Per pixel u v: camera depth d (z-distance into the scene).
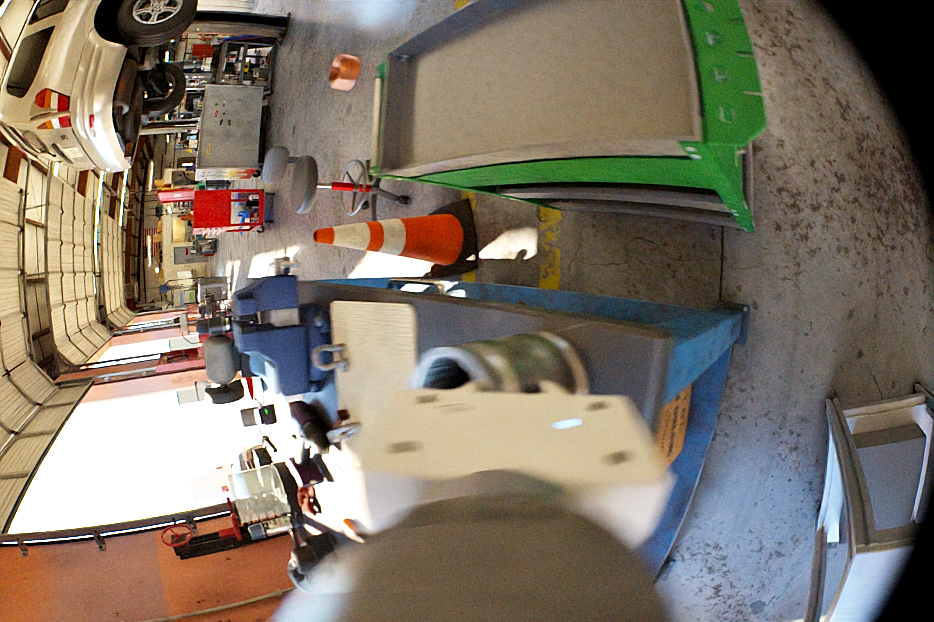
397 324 0.489
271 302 0.680
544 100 0.475
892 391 0.328
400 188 2.101
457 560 0.056
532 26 0.443
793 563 0.555
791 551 0.574
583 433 0.131
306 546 0.878
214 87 4.033
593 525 0.071
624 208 0.901
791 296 0.621
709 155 0.288
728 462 0.818
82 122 1.611
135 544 1.481
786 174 0.550
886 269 0.323
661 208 0.871
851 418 0.401
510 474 0.104
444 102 0.664
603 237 1.129
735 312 0.711
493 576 0.050
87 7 1.080
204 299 4.735
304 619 0.053
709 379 0.730
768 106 0.518
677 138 0.288
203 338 4.365
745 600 0.678
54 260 4.345
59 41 1.084
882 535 0.108
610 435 0.127
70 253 5.219
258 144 4.686
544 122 0.487
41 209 4.501
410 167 0.704
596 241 1.155
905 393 0.281
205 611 1.162
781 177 0.567
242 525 1.837
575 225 1.214
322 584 0.065
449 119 0.662
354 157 2.544
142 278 19.177
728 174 0.356
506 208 1.472
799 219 0.553
